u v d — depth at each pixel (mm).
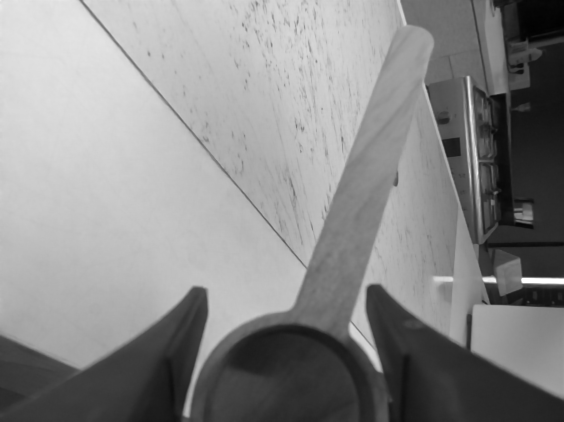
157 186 313
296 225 475
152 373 87
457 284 1245
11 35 232
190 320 113
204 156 357
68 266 253
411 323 105
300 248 479
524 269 5552
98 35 278
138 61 301
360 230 132
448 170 1219
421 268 909
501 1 2506
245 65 409
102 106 278
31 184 237
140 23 304
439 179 1101
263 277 421
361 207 135
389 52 156
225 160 376
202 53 358
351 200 135
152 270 305
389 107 148
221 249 370
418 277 885
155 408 85
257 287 411
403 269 801
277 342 139
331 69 574
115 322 278
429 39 158
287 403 133
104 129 278
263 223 425
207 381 116
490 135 2048
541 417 69
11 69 231
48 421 70
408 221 845
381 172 139
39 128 242
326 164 546
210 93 364
